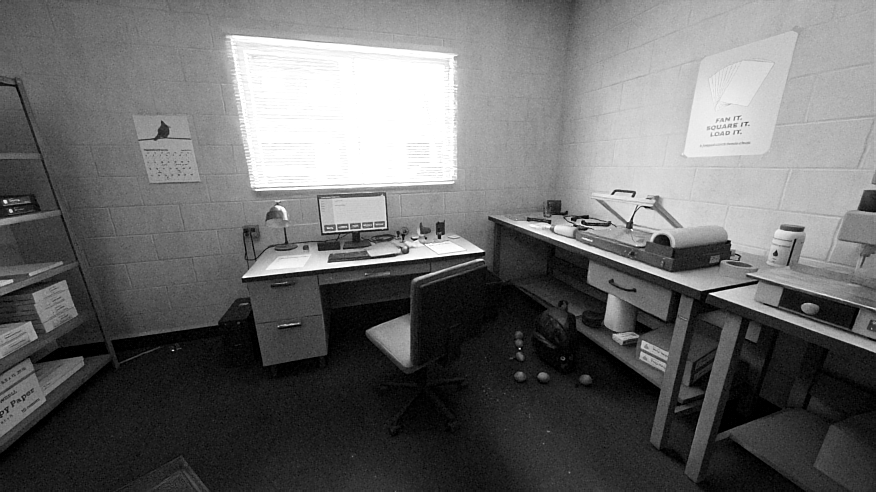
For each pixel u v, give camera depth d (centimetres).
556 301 242.6
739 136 159.1
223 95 207.5
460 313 139.1
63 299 179.2
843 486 104.6
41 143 168.7
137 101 195.4
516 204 295.2
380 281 267.6
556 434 151.8
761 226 154.0
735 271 124.5
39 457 144.6
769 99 146.8
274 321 182.4
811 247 138.0
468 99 256.5
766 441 121.8
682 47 181.3
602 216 249.6
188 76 199.7
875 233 85.5
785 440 122.0
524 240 308.3
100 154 196.6
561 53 270.2
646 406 168.0
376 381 191.1
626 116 220.6
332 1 212.2
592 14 241.0
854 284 93.7
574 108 268.3
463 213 281.3
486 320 257.8
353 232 226.6
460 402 173.2
